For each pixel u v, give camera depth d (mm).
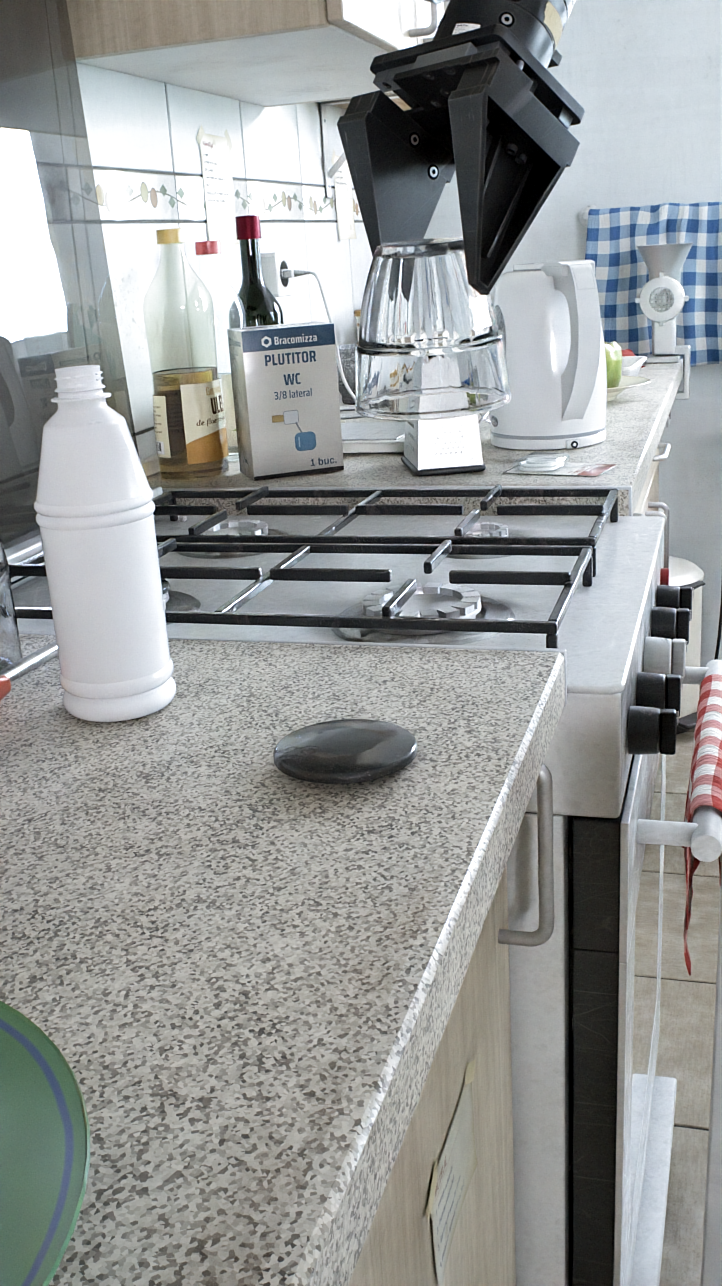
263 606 1004
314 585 1057
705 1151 1501
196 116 1601
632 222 2595
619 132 2620
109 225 1389
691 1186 1446
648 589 986
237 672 765
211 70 1431
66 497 651
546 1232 931
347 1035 404
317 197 2072
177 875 518
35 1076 337
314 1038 404
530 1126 903
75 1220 280
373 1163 368
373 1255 526
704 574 2874
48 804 595
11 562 1088
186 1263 314
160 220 1516
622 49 2564
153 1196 338
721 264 2559
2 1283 267
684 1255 1346
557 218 2715
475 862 515
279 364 1368
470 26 604
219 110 1671
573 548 990
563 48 2598
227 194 1703
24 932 480
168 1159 352
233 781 607
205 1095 379
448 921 470
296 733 633
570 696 785
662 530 1172
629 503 1240
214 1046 403
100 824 570
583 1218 935
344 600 1006
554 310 1428
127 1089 384
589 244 2634
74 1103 322
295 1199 334
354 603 995
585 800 805
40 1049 347
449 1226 676
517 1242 943
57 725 697
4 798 605
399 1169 566
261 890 501
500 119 581
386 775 588
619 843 824
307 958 451
